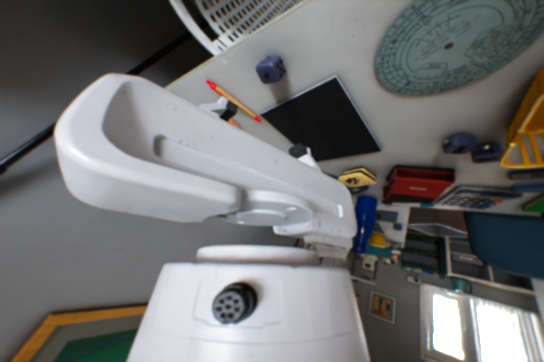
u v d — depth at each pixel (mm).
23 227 389
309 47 244
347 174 501
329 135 391
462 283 2304
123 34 513
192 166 81
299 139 433
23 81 382
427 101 272
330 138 400
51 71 412
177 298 56
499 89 233
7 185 371
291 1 619
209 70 322
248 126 451
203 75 336
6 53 365
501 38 185
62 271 436
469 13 174
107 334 500
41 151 404
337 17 207
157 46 583
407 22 191
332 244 141
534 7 161
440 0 171
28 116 389
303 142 441
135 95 77
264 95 343
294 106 339
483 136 304
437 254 2521
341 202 158
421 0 175
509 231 562
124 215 530
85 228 465
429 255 2790
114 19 496
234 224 882
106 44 485
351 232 143
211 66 313
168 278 64
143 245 572
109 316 496
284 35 238
